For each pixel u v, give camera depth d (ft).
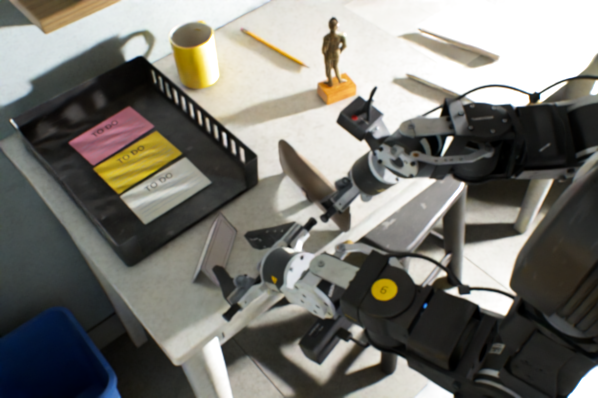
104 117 3.674
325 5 4.303
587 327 1.306
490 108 2.396
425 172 2.519
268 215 3.177
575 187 1.278
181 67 3.701
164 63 3.988
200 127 3.554
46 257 4.415
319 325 2.431
